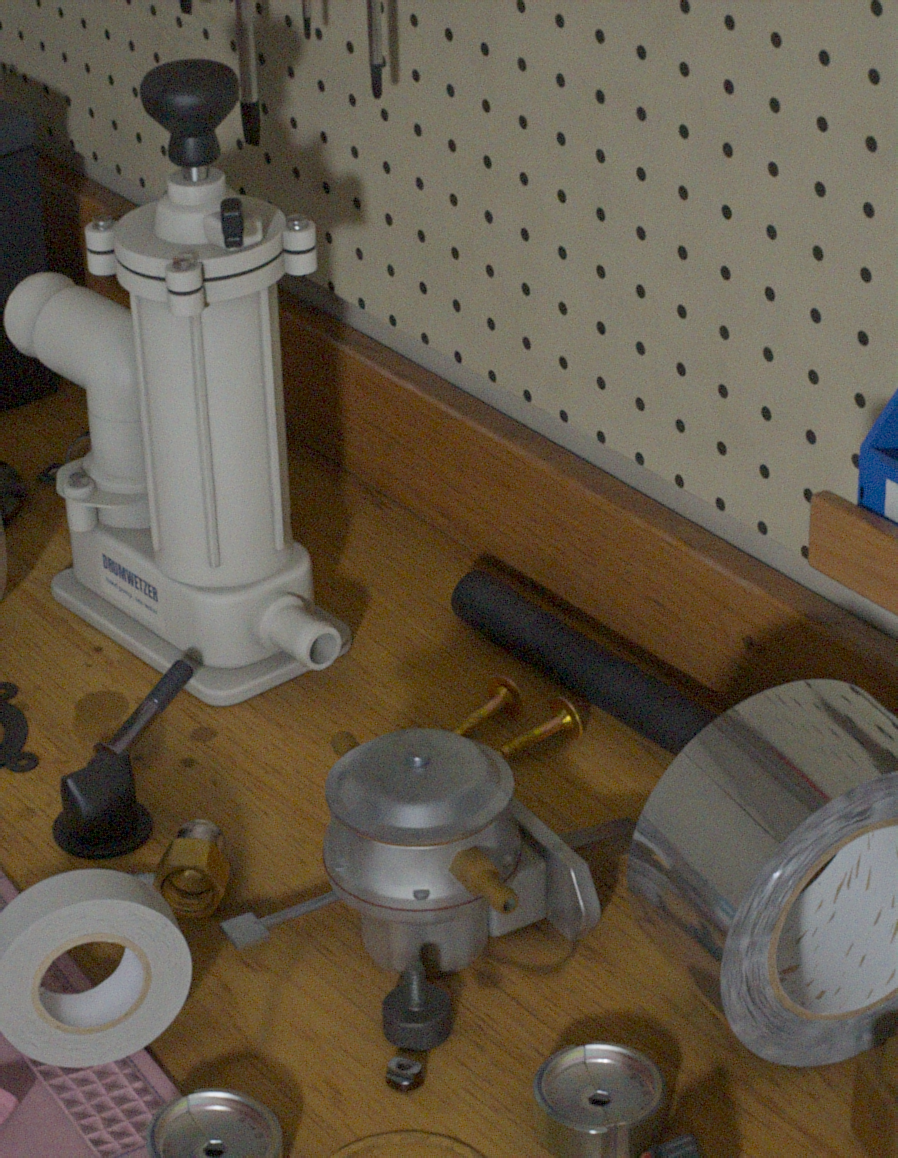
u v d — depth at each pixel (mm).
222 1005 979
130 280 1086
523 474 1203
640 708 1111
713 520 1130
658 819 921
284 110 1261
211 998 982
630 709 1116
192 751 1124
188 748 1126
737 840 889
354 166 1226
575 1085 919
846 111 944
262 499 1139
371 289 1249
